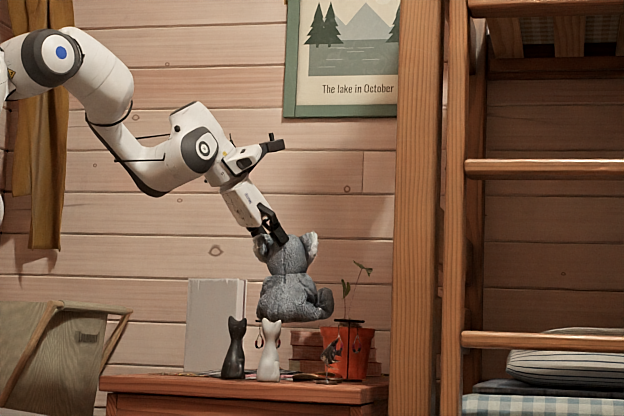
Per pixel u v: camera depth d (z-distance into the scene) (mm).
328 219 2946
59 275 3108
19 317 2686
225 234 3007
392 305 1785
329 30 3007
